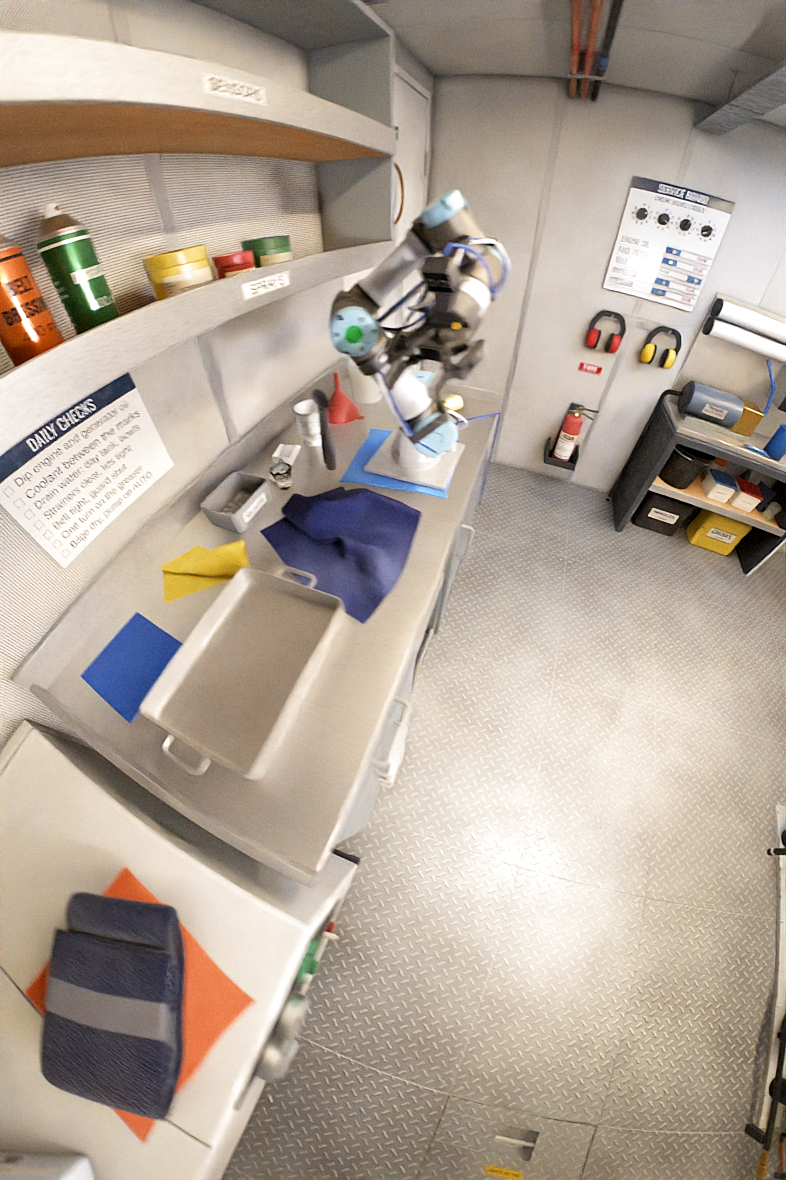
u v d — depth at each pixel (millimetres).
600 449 2011
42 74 114
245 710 491
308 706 501
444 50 695
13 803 370
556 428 2029
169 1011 227
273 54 402
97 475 509
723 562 1848
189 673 523
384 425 989
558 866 994
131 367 325
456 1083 595
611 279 1318
